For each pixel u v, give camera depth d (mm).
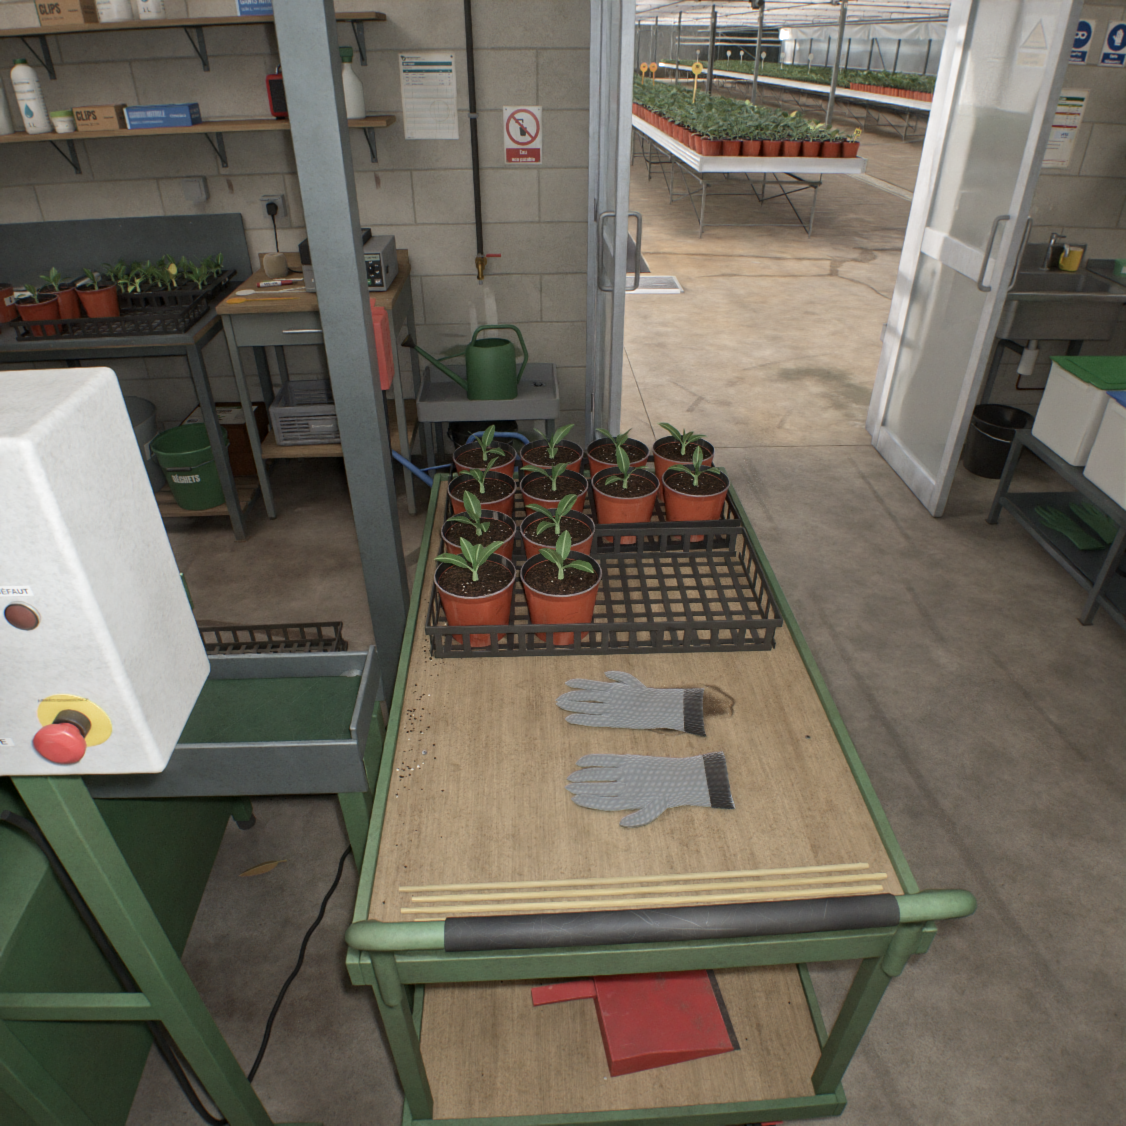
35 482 507
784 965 1393
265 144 2995
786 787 1109
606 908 954
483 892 973
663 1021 1307
